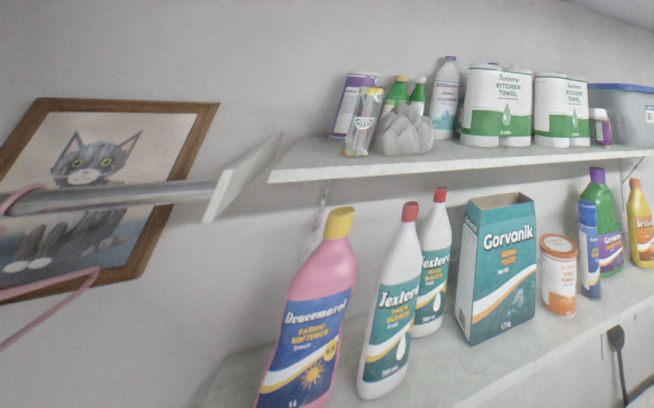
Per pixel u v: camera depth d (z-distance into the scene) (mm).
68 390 387
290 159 427
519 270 616
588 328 587
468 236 624
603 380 825
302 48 667
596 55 1305
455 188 762
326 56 689
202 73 559
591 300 672
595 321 608
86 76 479
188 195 319
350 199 627
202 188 327
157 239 464
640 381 892
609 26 1445
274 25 650
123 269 432
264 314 506
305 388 392
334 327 431
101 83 486
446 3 933
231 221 519
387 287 470
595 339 851
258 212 542
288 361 394
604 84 972
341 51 711
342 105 610
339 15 736
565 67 1160
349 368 464
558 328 581
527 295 610
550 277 642
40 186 278
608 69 1323
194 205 501
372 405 413
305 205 582
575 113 819
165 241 471
